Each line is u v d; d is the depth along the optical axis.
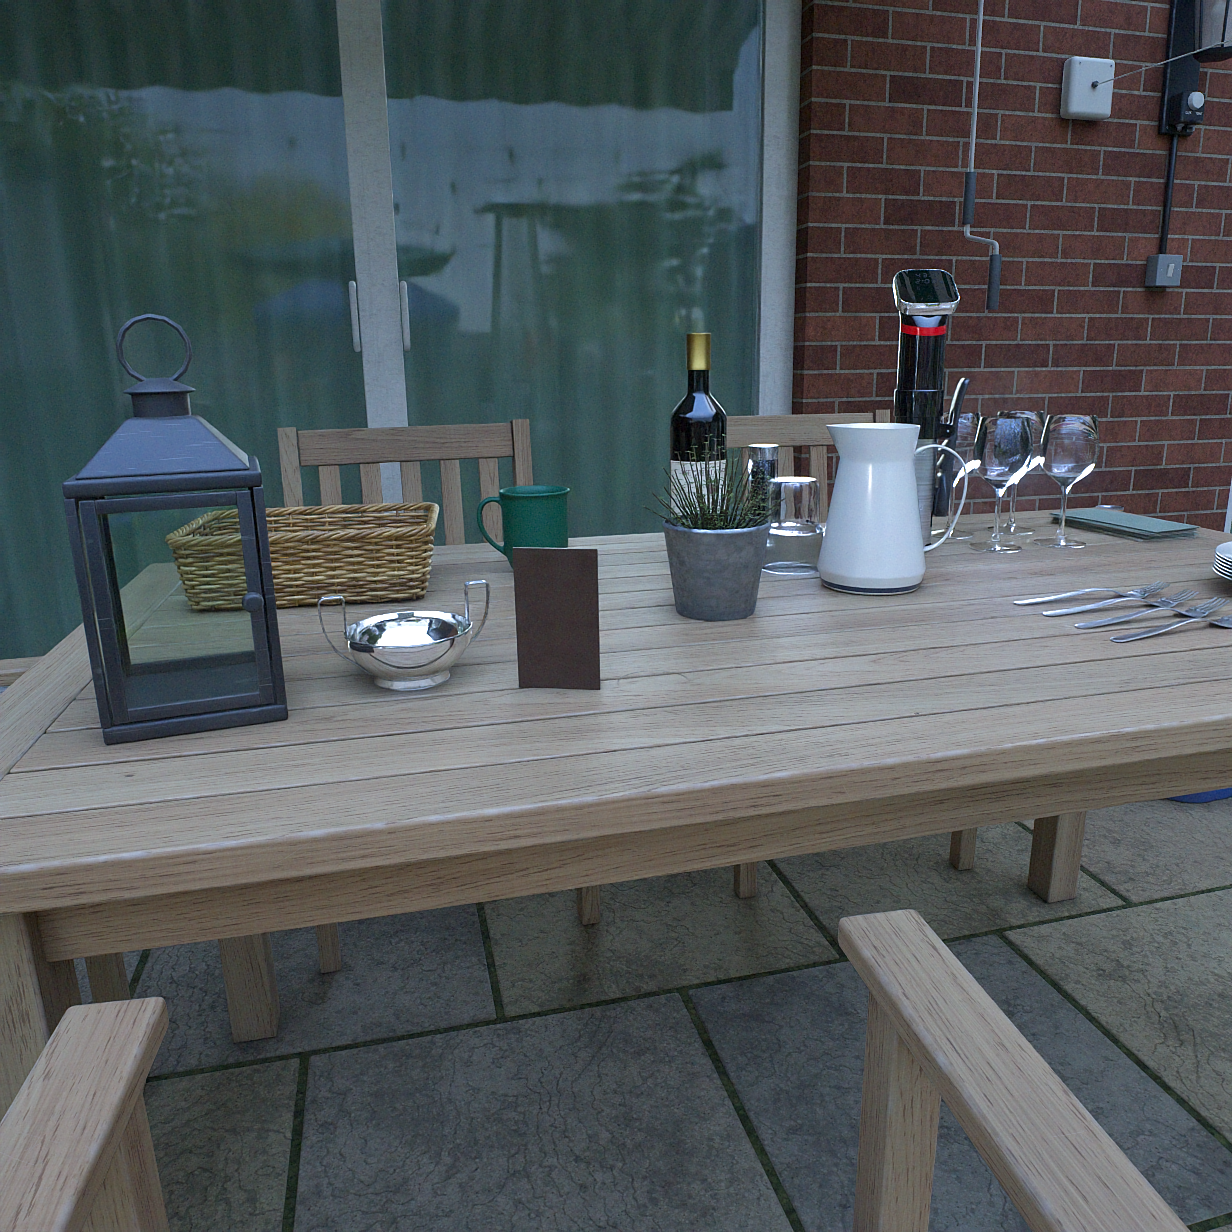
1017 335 2.646
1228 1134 1.224
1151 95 2.569
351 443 1.865
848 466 1.077
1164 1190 1.145
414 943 1.680
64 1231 0.387
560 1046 1.419
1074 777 0.758
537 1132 1.258
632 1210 1.137
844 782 0.632
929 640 0.907
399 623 0.857
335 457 1.859
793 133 2.426
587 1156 1.218
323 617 1.025
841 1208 1.134
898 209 2.472
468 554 1.353
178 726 0.696
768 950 1.646
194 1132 1.261
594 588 0.762
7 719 0.735
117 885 0.529
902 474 1.061
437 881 0.642
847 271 2.479
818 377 2.531
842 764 0.632
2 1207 0.394
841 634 0.931
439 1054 1.405
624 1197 1.156
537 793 0.597
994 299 2.219
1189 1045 1.389
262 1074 1.367
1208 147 2.651
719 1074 1.362
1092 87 2.469
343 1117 1.286
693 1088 1.332
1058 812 0.763
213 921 0.610
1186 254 2.717
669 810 0.605
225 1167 1.204
